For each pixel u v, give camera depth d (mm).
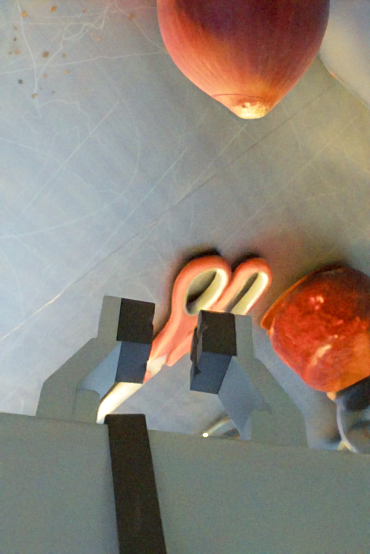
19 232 334
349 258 492
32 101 289
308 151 392
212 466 132
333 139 395
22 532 116
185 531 122
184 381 503
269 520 127
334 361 460
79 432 133
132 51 294
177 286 409
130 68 300
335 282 465
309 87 357
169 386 498
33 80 282
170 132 335
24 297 367
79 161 322
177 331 435
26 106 289
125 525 115
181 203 373
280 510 129
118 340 163
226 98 255
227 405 175
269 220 419
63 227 345
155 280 408
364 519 131
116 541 118
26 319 379
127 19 283
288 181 402
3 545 114
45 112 295
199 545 120
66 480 124
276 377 567
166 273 408
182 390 511
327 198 431
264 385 161
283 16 232
